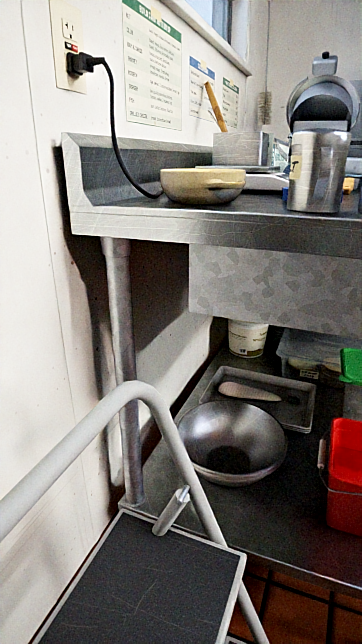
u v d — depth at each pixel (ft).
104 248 1.910
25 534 1.953
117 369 2.210
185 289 3.705
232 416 3.281
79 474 2.383
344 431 2.751
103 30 1.900
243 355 4.662
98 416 1.174
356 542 2.368
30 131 1.574
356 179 3.059
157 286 3.071
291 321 1.894
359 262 1.660
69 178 1.732
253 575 2.962
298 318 1.873
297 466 3.004
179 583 1.481
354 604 2.718
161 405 1.488
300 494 2.744
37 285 1.774
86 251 2.096
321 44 5.106
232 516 2.578
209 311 2.058
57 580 2.311
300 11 5.044
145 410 3.236
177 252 3.360
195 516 2.580
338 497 2.301
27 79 1.507
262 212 1.489
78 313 2.117
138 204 1.761
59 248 1.869
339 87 3.999
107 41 1.947
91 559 1.580
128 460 2.492
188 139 3.191
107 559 1.575
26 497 0.889
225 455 3.080
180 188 1.677
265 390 3.940
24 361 1.770
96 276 2.228
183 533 1.701
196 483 1.594
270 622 2.624
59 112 1.715
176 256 3.352
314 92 3.962
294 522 2.523
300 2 5.001
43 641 1.274
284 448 2.725
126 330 2.101
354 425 2.713
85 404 2.329
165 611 1.380
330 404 3.773
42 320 1.845
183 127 3.054
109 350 2.506
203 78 3.278
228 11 4.229
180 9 2.528
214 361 4.603
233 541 2.399
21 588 1.978
